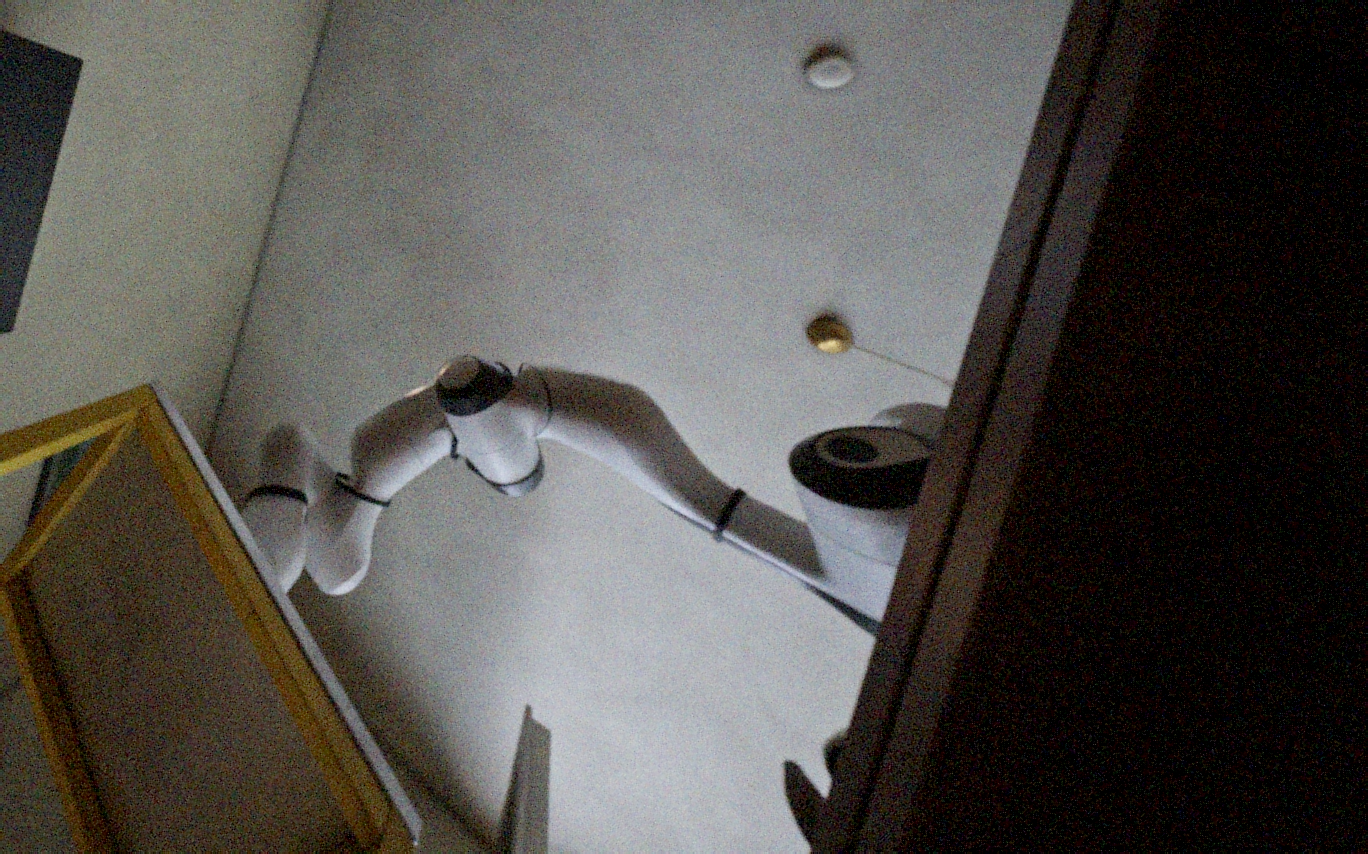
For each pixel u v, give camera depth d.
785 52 1.611
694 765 1.516
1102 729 0.178
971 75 1.395
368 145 2.364
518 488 0.683
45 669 0.545
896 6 1.491
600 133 1.860
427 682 1.937
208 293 2.294
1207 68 0.184
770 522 0.495
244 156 2.270
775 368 1.531
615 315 1.764
